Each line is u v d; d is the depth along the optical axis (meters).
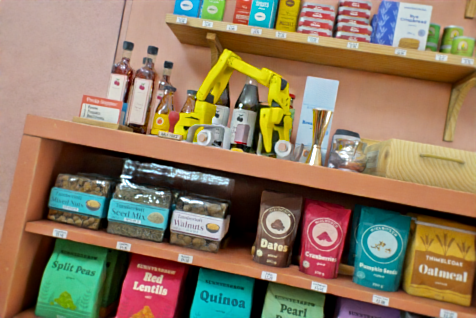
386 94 1.549
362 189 0.954
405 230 1.017
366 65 1.486
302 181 0.967
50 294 1.068
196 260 0.988
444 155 0.979
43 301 1.069
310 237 1.023
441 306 0.945
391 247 1.009
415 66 1.404
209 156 0.990
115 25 1.661
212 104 1.216
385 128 1.543
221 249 1.119
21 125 1.674
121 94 1.362
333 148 1.188
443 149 0.979
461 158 0.976
